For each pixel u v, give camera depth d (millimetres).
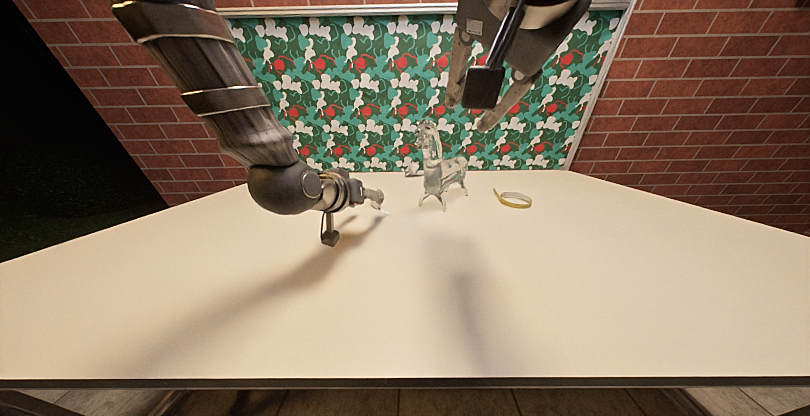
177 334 195
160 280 267
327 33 657
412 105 766
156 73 753
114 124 843
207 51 119
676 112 842
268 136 156
